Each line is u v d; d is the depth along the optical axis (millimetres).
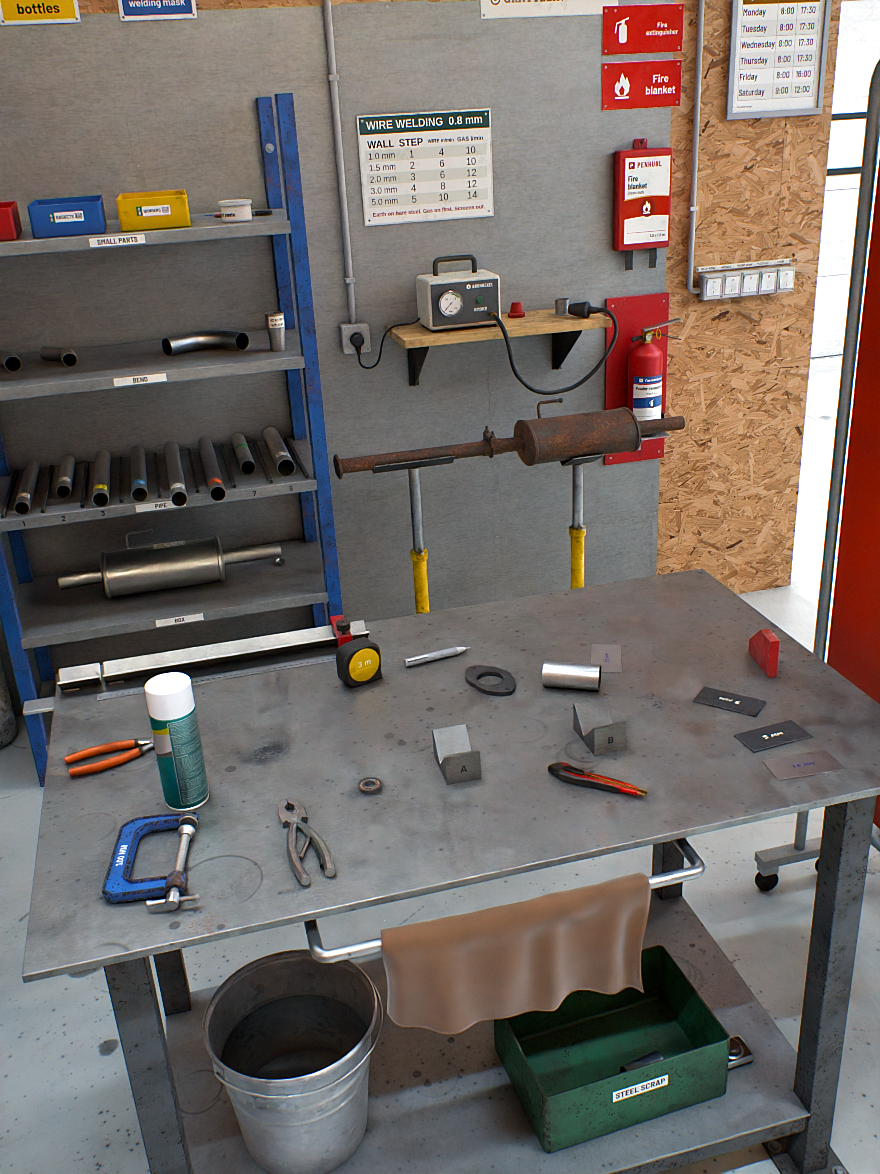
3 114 2849
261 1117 1679
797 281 3633
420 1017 1347
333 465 3452
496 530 3690
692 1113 1822
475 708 1704
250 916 1287
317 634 1929
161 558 3102
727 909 2497
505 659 1849
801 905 2496
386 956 1291
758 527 3967
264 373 3284
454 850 1382
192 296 3145
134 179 2989
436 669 1829
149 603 3101
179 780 1469
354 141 3101
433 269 3179
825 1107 1815
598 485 3728
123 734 1687
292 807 1479
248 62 2953
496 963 1332
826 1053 1761
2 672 3285
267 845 1411
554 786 1499
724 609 1983
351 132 3090
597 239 3397
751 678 1746
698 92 3284
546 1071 1911
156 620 3006
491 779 1523
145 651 3524
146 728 1700
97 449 3240
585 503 3741
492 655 1865
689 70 3273
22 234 2735
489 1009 1364
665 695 1711
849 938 1670
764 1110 1820
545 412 3573
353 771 1559
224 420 3306
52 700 1809
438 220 3247
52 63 2834
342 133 3084
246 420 3324
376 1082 1914
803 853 2515
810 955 1726
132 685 1833
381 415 3430
